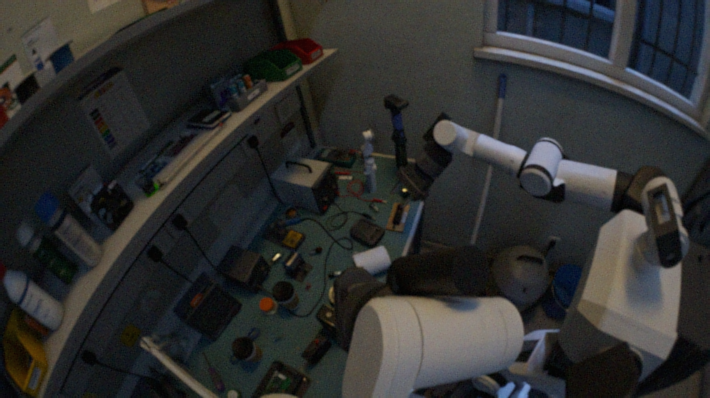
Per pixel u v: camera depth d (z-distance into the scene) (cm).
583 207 104.3
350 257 89.0
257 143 90.8
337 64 112.2
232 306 77.8
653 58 48.7
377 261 78.8
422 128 119.5
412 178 76.5
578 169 44.0
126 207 45.0
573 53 67.3
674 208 15.7
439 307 16.3
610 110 68.1
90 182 41.3
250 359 62.0
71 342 25.8
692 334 9.7
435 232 169.8
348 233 96.0
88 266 36.2
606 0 115.6
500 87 85.6
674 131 50.7
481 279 16.1
